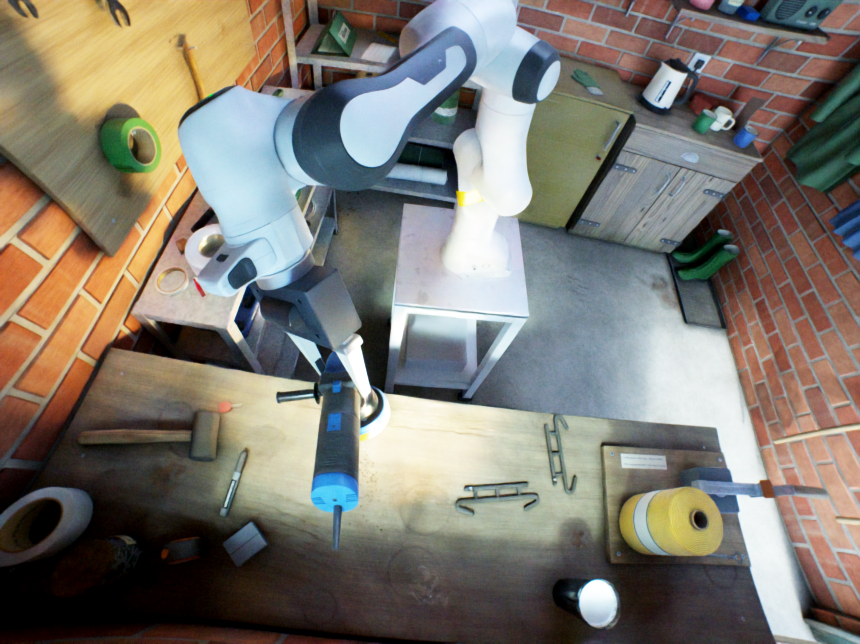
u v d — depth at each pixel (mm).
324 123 309
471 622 694
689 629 735
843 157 1665
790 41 1686
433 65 374
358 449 452
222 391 842
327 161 325
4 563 595
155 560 659
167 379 831
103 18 684
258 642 589
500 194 847
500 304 1140
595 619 620
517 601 723
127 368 826
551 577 754
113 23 704
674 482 874
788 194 1963
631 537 758
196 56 961
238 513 727
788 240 1937
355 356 469
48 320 688
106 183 746
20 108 573
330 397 492
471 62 418
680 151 1808
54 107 618
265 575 681
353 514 765
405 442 856
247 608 648
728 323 2297
